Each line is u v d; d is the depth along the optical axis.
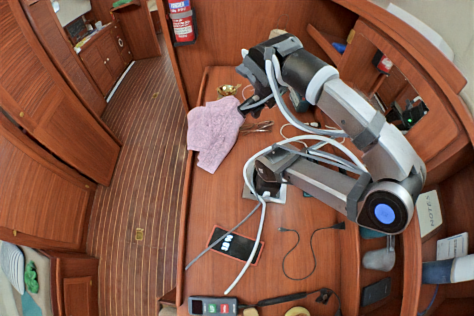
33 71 0.438
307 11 0.483
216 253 0.430
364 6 0.191
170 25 0.586
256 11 0.527
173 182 1.382
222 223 0.468
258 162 0.383
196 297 0.357
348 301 0.295
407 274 0.147
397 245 0.338
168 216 1.256
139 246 1.143
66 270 0.680
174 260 1.104
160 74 2.112
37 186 0.671
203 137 0.558
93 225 1.202
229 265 0.414
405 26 0.112
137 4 1.428
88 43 1.248
